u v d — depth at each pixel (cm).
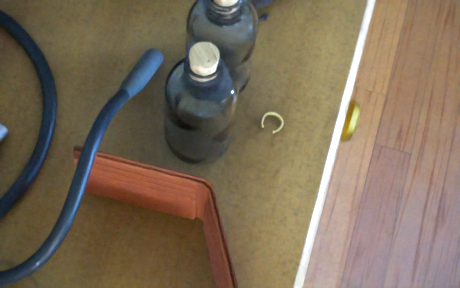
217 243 52.0
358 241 144.1
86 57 60.4
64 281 54.8
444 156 150.6
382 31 158.3
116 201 56.9
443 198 147.8
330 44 62.1
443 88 155.2
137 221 56.5
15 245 55.4
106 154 51.9
